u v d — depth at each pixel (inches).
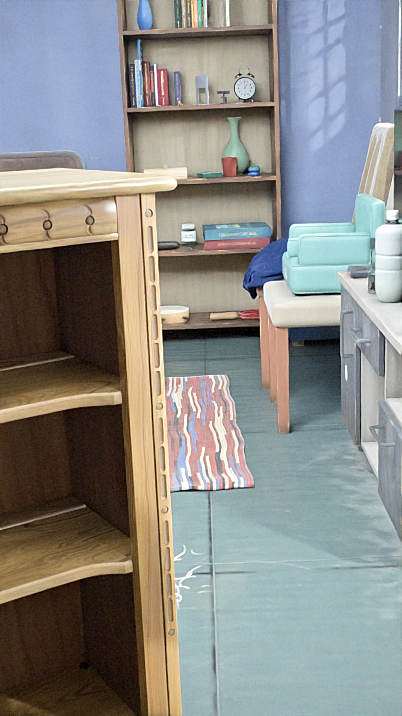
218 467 113.94
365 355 98.87
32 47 172.62
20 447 61.07
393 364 91.26
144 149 176.76
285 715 67.25
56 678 64.96
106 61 173.24
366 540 93.74
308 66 173.53
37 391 52.11
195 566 89.89
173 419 132.35
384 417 89.53
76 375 55.00
